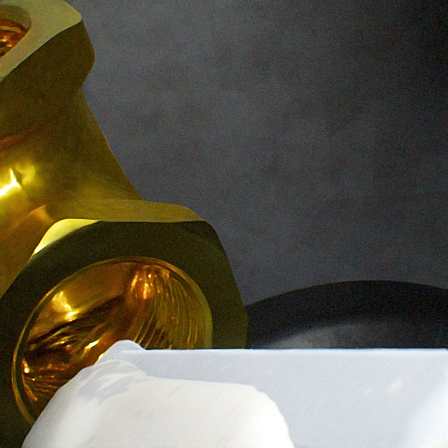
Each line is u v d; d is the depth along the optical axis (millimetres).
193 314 205
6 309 184
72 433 51
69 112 209
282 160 260
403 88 257
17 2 219
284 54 249
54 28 203
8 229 199
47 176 204
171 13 240
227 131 255
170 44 243
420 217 273
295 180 263
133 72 245
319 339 263
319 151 261
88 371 56
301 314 267
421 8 249
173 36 243
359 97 256
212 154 257
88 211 190
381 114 259
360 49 251
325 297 271
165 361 51
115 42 241
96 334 227
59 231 184
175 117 251
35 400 204
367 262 276
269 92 252
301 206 266
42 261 184
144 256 192
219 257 199
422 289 278
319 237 271
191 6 240
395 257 277
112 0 237
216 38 244
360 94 256
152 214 194
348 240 273
